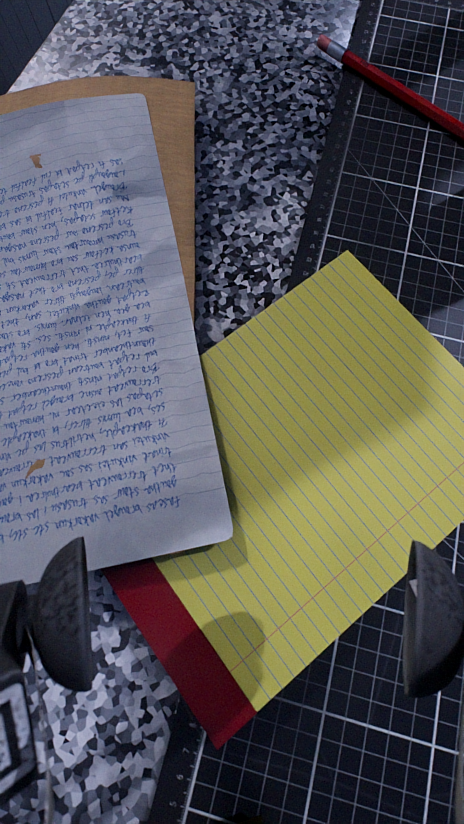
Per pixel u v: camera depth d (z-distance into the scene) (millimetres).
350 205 218
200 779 150
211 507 160
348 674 159
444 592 86
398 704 157
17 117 215
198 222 218
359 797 149
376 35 252
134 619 157
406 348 187
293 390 182
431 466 173
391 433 177
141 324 190
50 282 200
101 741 156
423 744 153
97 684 161
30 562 157
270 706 156
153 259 200
